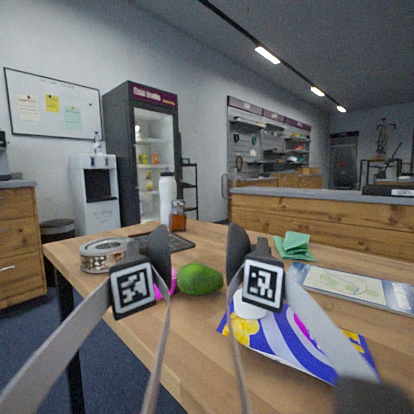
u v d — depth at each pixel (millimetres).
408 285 420
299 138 5563
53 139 2087
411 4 2626
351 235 1067
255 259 108
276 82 4926
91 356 1192
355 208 1043
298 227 1240
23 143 1932
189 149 3320
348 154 2954
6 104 1836
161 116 2453
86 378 1066
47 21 1990
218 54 3623
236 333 256
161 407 928
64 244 722
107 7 2345
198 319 346
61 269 576
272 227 1351
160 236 128
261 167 4818
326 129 7962
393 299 377
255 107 4420
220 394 230
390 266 516
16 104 1870
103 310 93
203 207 3632
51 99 2040
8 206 1445
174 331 321
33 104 1950
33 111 1953
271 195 1321
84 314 80
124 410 919
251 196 1430
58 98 2079
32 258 1557
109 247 674
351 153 2946
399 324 326
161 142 2332
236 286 106
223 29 3029
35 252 1566
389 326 323
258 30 3066
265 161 4514
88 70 2258
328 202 1121
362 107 7121
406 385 235
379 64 4152
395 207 943
